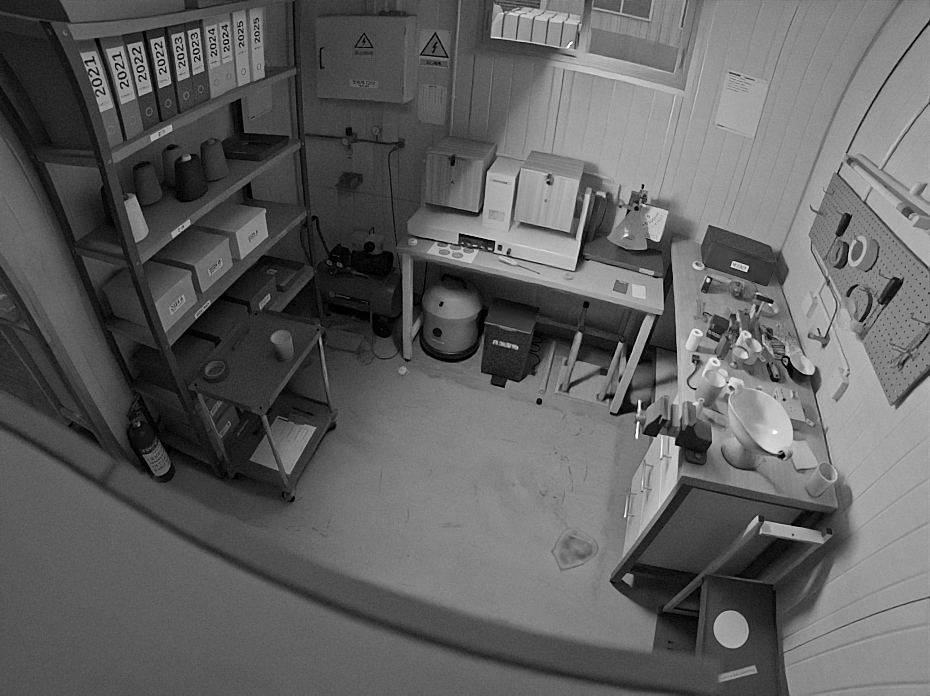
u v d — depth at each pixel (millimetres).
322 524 2080
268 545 197
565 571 1991
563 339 3090
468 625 179
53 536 176
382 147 2633
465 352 2827
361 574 1927
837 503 1303
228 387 1775
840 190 1636
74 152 1190
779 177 2056
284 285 2513
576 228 2419
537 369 2882
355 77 2274
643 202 2201
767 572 1611
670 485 1550
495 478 2329
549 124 2298
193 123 1915
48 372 1969
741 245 2164
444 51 2190
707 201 2281
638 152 2247
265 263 2642
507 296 3035
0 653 144
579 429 2575
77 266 1502
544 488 2301
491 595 1899
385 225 2961
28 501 186
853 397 1373
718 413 1553
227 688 145
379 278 2819
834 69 1661
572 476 2358
